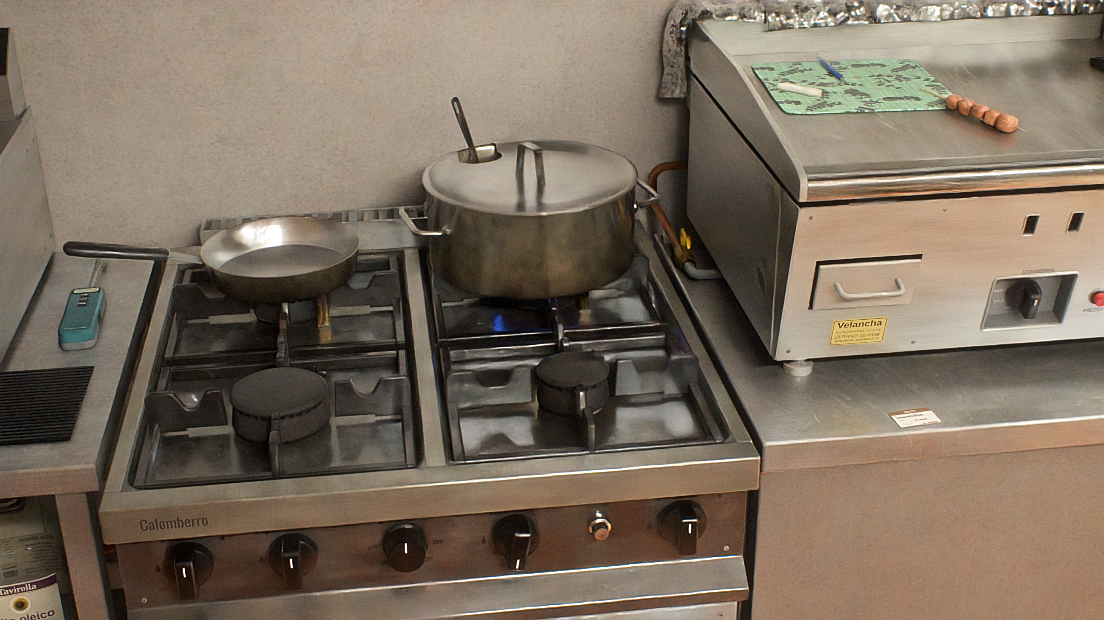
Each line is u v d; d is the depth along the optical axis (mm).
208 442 1848
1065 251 1836
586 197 2095
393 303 2179
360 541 1789
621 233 2109
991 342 1924
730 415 1847
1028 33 2300
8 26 2244
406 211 2164
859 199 1769
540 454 1774
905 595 1936
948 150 1829
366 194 2445
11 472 1750
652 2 2365
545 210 2020
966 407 1858
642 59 2406
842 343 1887
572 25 2364
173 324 2120
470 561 1825
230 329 2147
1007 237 1808
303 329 2144
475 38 2352
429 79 2372
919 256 2192
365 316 2182
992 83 2093
